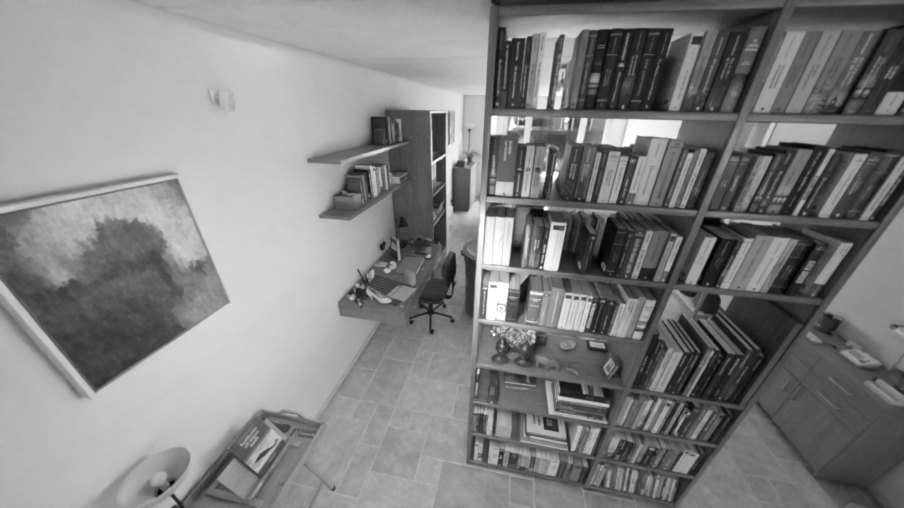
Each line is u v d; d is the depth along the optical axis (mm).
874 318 2050
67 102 886
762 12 830
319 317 2247
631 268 1210
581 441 1769
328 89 2087
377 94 2818
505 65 974
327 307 2339
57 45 856
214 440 1476
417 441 2218
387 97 3040
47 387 903
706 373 1377
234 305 1512
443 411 2441
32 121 825
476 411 1830
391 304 2472
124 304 1035
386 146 2623
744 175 1011
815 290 1119
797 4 784
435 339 3198
